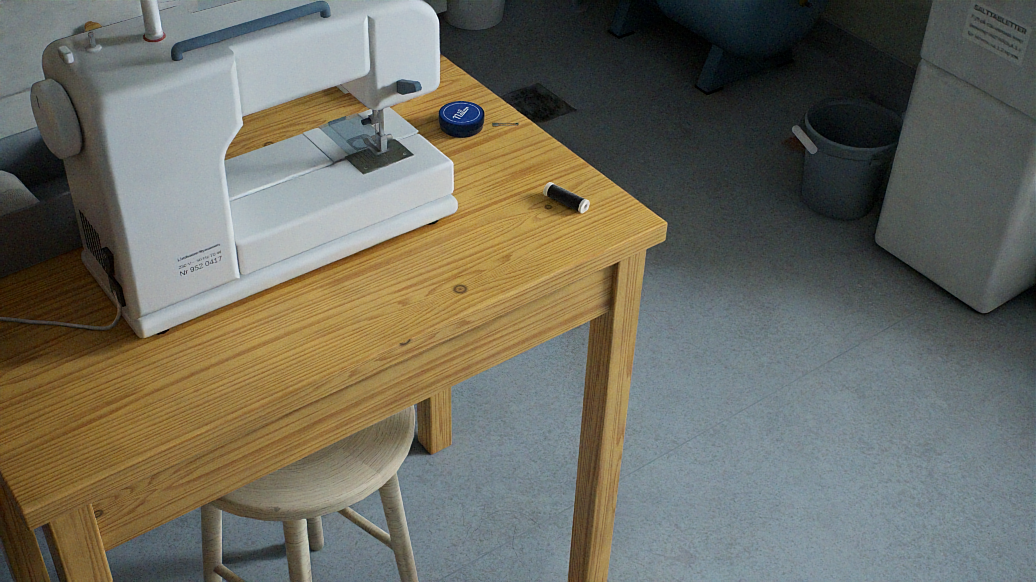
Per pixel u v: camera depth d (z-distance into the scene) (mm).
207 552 1801
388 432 1649
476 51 3313
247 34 1253
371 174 1450
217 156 1263
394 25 1328
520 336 1501
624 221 1525
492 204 1543
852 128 2842
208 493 1321
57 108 1177
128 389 1284
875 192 2773
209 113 1230
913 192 2562
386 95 1373
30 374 1295
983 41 2292
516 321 1481
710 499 2172
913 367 2441
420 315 1384
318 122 1671
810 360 2447
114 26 1256
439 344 1419
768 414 2332
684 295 2584
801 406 2351
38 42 2444
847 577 2053
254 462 1338
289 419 1336
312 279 1425
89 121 1167
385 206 1447
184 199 1266
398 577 2028
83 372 1300
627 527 2120
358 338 1353
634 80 3226
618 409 1705
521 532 2105
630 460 2235
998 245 2435
